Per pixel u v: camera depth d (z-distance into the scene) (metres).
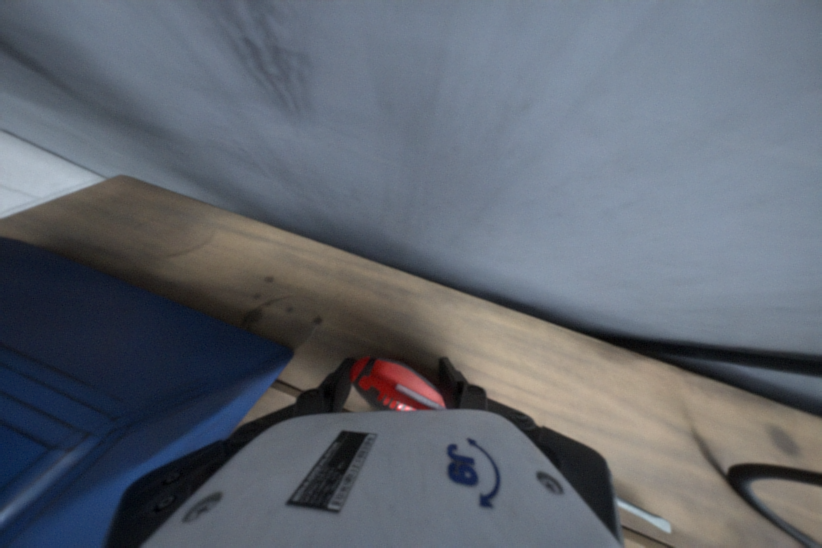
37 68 0.119
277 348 0.122
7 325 0.062
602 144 0.054
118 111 0.135
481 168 0.076
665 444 0.130
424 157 0.080
